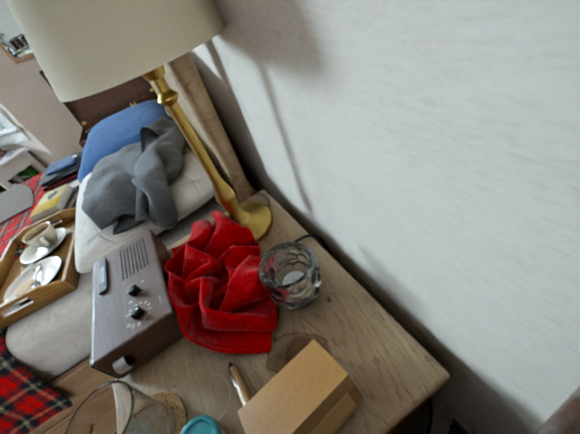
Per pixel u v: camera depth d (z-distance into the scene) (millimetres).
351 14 187
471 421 403
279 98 366
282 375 327
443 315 304
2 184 2270
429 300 313
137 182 698
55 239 926
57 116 2321
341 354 359
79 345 758
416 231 261
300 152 407
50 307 734
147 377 420
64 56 277
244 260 468
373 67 196
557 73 113
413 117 190
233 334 419
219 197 521
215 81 611
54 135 2374
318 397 285
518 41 118
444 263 250
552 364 204
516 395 267
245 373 380
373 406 311
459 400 399
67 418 836
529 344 213
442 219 221
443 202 209
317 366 314
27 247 944
